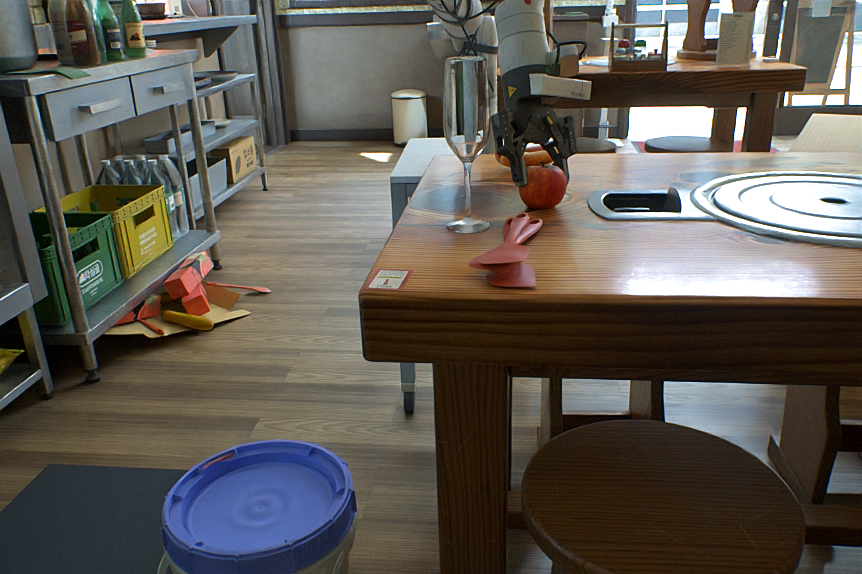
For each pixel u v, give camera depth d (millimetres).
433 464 1687
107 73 2095
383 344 789
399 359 794
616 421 1034
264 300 2639
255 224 3539
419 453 1729
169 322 2405
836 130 2522
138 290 2332
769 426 1791
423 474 1653
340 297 2644
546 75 1022
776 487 888
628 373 867
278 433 1827
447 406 879
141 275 2460
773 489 884
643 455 957
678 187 1133
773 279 768
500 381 858
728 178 1150
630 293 745
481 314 763
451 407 879
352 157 4952
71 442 1817
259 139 4050
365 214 3644
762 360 747
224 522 1160
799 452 1509
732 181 1146
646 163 1294
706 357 752
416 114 5132
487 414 877
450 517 941
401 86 5334
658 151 2788
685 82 2728
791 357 742
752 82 2702
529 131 1019
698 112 6280
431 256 868
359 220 3549
